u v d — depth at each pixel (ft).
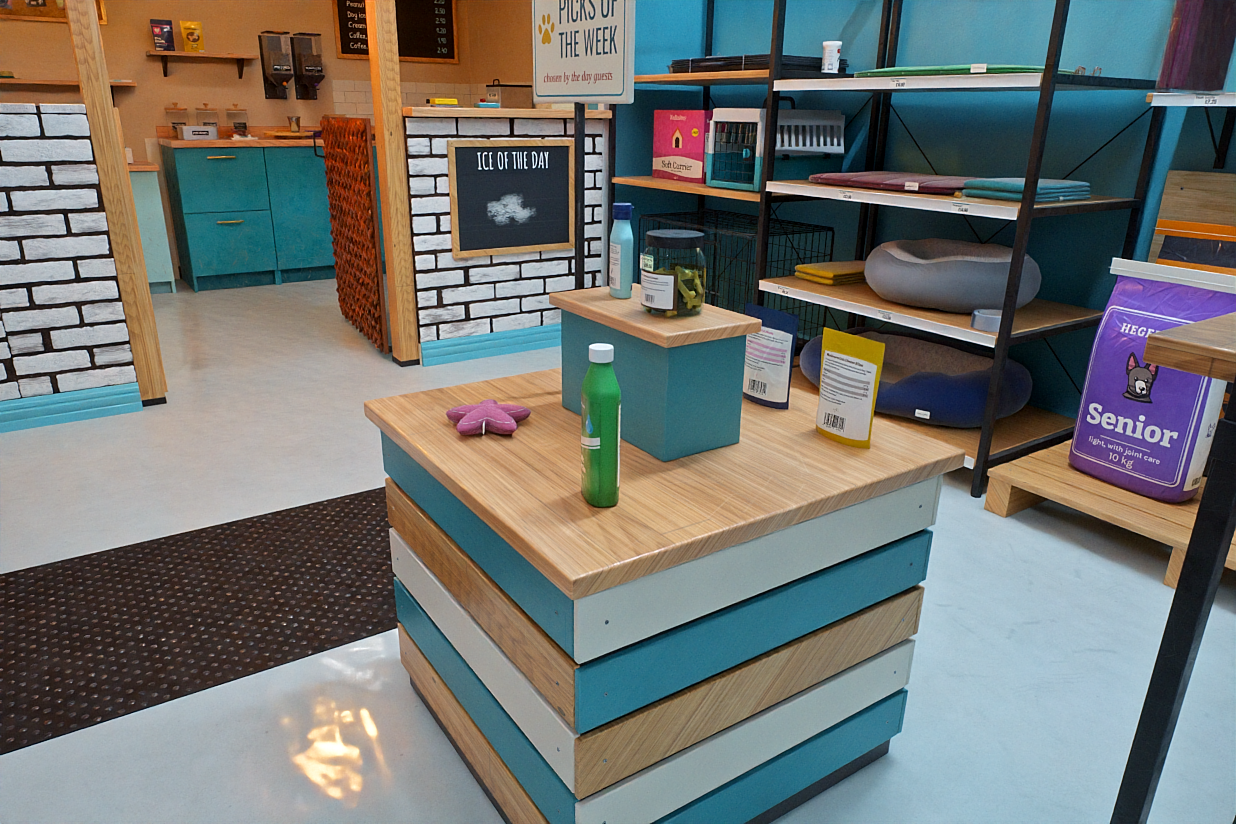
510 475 3.909
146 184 16.084
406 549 4.916
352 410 10.533
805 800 4.617
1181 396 7.026
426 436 4.360
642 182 12.335
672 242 3.953
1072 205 7.775
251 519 7.692
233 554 7.085
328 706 5.315
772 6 12.231
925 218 10.755
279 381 11.606
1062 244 9.362
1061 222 9.327
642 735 3.622
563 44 4.548
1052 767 4.901
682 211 14.232
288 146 17.228
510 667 3.886
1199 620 2.520
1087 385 7.729
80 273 9.673
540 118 12.315
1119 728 5.222
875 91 10.282
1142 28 8.315
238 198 16.932
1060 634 6.169
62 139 9.228
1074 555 7.291
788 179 10.894
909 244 9.580
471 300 12.537
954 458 4.247
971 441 8.742
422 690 5.172
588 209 13.199
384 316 12.357
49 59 16.031
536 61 4.811
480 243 12.294
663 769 3.773
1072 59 8.917
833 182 9.447
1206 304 6.922
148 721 5.159
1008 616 6.384
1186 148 8.188
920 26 10.323
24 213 9.231
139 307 10.198
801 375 10.872
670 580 3.434
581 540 3.326
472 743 4.548
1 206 9.092
